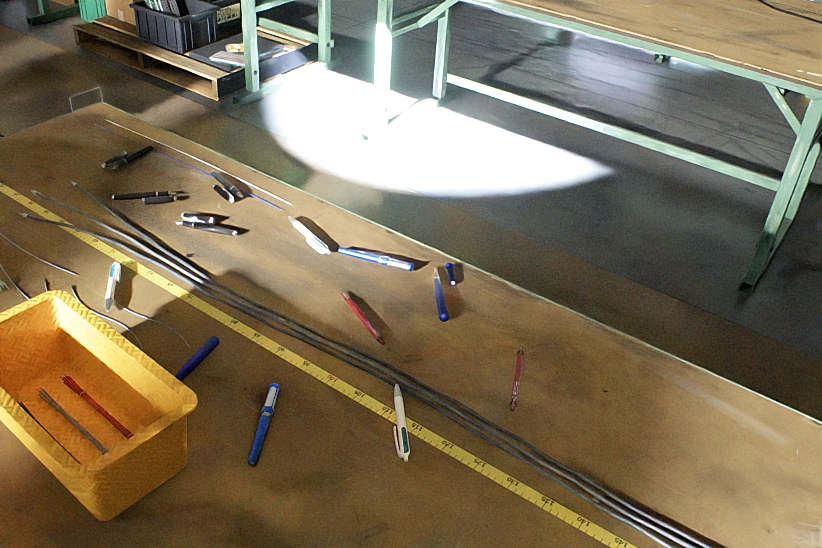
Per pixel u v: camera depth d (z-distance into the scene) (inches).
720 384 45.76
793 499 39.00
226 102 156.44
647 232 125.31
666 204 133.10
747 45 97.27
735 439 42.21
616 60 189.49
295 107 156.23
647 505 38.29
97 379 42.21
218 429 40.75
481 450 40.64
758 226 129.01
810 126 100.68
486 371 45.58
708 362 99.94
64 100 152.98
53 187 59.55
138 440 33.97
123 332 46.47
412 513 37.18
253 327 47.56
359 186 131.49
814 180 144.07
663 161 146.35
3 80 159.57
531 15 106.10
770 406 44.45
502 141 149.03
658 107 167.32
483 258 116.23
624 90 173.96
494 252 117.69
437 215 125.36
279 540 35.52
